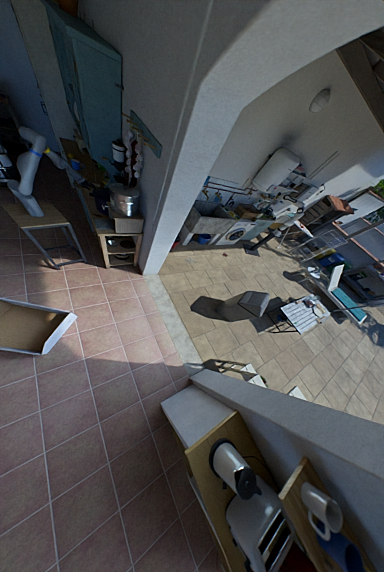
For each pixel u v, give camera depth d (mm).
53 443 1207
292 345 2683
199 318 2301
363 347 3420
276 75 567
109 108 1236
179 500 1280
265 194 2919
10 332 1462
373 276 4193
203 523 1260
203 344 2101
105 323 1803
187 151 834
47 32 1449
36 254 1948
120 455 1298
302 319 2445
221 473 786
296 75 1476
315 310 2700
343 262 4614
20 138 2721
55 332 1406
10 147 2820
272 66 536
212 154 894
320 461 629
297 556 694
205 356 2020
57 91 1780
